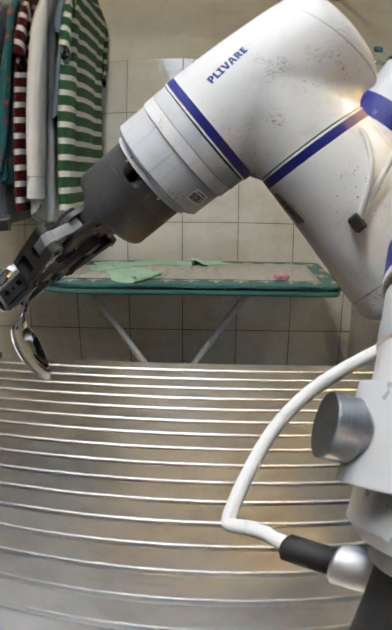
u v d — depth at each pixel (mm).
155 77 1682
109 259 1868
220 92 335
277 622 418
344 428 74
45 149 1332
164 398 939
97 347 1962
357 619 85
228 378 1022
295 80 326
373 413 76
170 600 457
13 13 1174
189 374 1042
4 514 574
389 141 450
